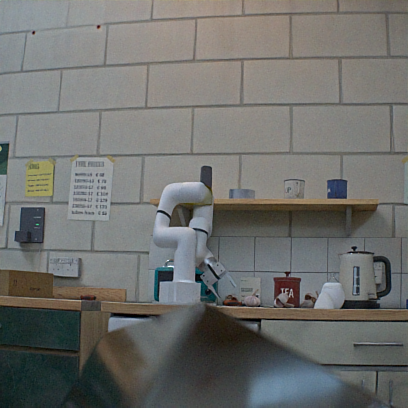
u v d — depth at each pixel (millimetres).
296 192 2764
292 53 3011
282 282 2422
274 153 2960
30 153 3199
